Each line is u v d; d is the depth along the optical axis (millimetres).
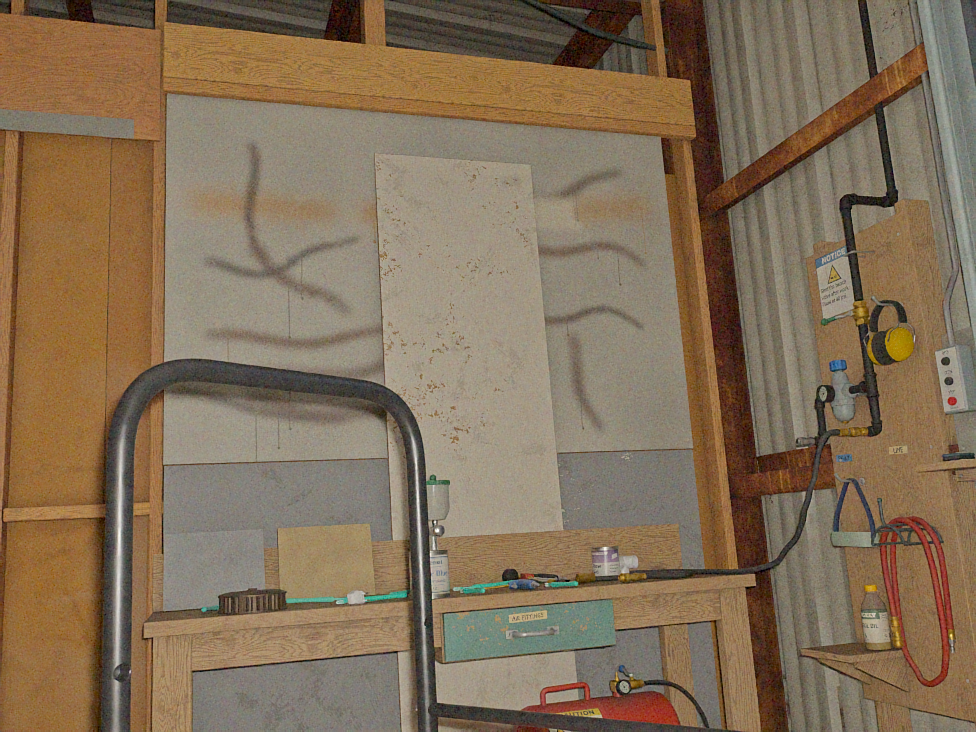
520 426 3062
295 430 2876
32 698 2599
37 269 2838
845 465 2707
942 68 2322
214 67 3011
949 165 2240
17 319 2791
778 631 3398
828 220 3108
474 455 2988
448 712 1260
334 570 2660
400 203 3130
